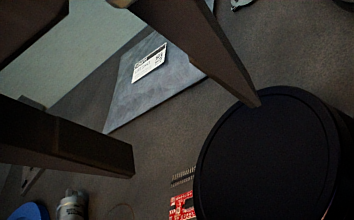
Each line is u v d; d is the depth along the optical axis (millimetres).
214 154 184
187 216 260
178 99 352
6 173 683
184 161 297
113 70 516
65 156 102
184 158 299
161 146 332
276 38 292
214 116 299
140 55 428
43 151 97
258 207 149
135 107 388
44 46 571
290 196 141
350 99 215
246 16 340
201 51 79
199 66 85
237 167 168
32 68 607
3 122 91
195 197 177
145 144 354
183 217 263
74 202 357
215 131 192
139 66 410
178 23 71
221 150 182
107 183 368
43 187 483
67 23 537
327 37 253
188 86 337
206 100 318
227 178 169
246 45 317
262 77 281
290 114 162
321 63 245
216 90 315
